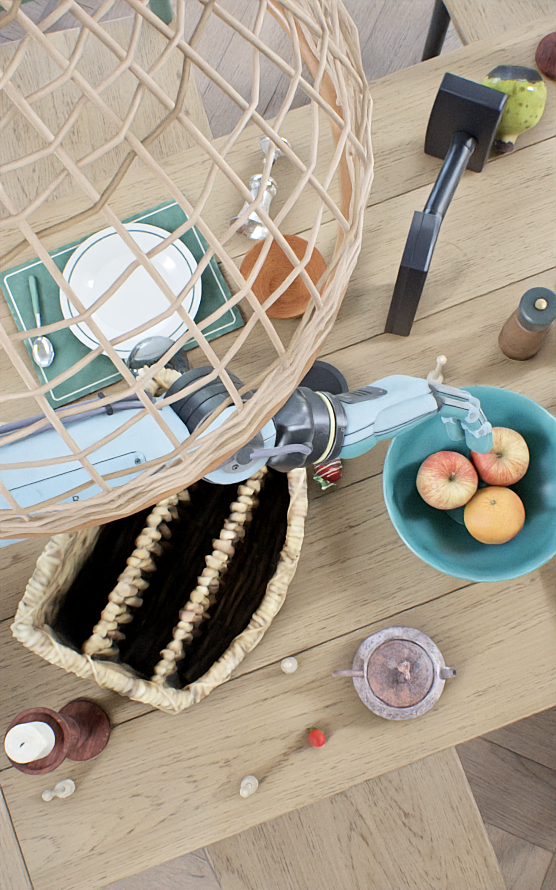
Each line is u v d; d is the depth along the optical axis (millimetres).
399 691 1367
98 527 1320
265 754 1410
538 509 1435
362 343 1520
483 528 1381
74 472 777
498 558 1418
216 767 1409
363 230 1555
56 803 1407
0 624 1457
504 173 1565
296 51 478
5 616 1459
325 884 1652
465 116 1446
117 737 1421
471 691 1417
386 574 1453
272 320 1532
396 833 1664
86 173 1909
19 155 1920
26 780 1414
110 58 1953
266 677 1430
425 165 1572
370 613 1443
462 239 1546
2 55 1962
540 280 1529
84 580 1385
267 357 1521
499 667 1422
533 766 2111
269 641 1440
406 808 1671
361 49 2441
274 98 2424
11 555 1476
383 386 930
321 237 1555
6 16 369
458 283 1533
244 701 1425
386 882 1650
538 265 1534
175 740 1418
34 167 1915
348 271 570
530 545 1416
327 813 1673
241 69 2442
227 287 1538
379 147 1580
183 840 1392
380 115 1590
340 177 635
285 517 1449
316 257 1506
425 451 1457
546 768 2109
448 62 1604
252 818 1394
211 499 1462
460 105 1433
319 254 1494
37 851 1396
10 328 1543
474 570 1399
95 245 1541
